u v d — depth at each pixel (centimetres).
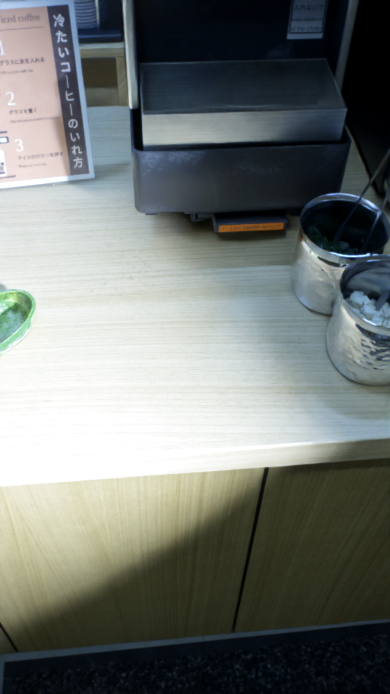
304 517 91.2
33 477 70.2
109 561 96.6
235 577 106.1
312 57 82.3
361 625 139.8
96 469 70.1
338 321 71.8
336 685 132.1
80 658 134.5
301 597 116.4
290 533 94.9
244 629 127.6
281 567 104.7
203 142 76.1
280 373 75.9
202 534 92.4
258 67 81.4
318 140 77.3
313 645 136.8
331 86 79.1
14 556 92.2
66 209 93.3
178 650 135.8
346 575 110.1
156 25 77.6
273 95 84.5
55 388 73.9
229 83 82.7
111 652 135.4
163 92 82.8
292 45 80.9
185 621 120.6
